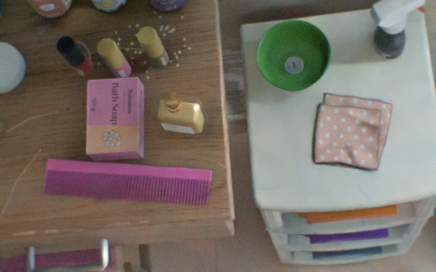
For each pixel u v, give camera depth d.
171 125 0.910
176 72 0.974
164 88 0.971
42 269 1.008
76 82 0.987
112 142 0.927
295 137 1.142
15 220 0.952
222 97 0.960
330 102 1.144
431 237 1.672
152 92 0.971
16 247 1.014
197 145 0.947
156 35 0.910
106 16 1.005
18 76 0.987
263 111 1.158
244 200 1.740
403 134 1.124
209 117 0.954
